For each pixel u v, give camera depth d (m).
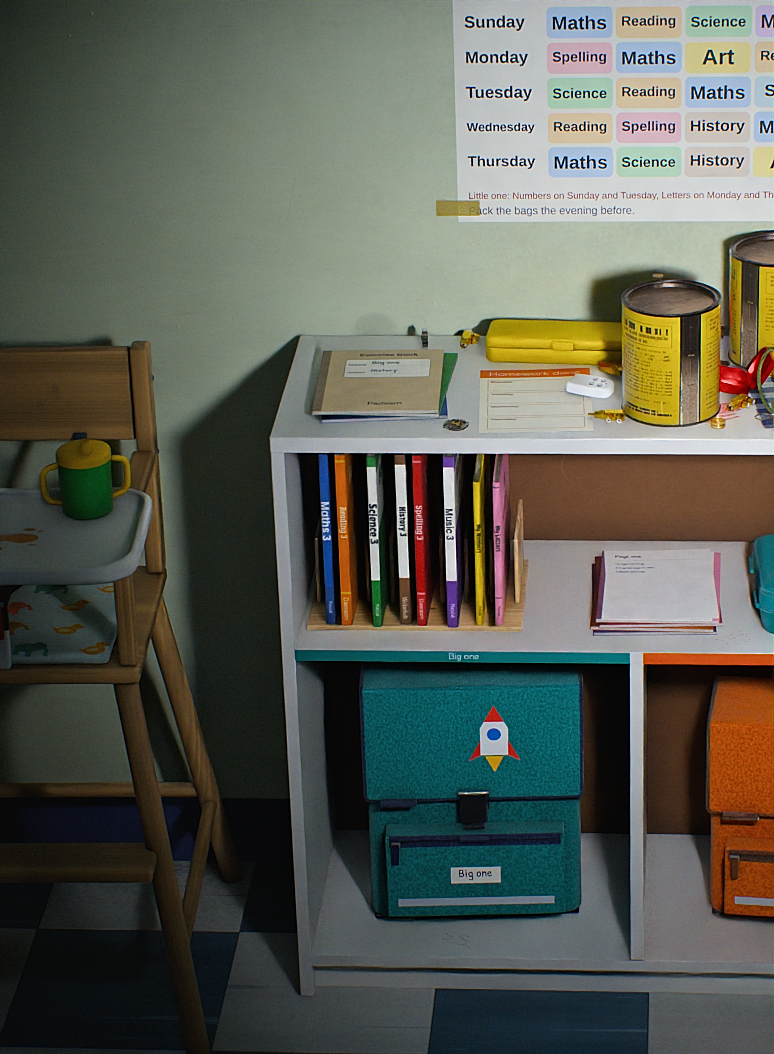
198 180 4.299
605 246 4.292
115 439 4.301
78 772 4.716
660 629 4.179
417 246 4.314
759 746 4.295
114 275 4.368
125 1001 4.414
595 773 4.614
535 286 4.325
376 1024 4.342
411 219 4.298
